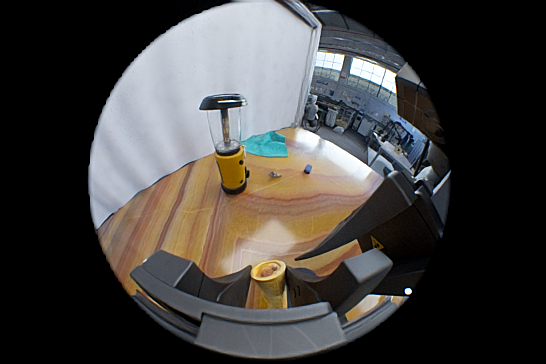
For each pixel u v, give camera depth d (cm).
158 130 21.9
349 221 6.4
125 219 16.0
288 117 69.2
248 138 53.0
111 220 12.4
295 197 32.5
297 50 33.6
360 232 5.5
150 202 23.3
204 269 16.3
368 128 408.8
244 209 28.0
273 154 46.2
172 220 21.9
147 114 16.2
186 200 26.9
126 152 15.4
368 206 5.2
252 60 28.1
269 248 21.9
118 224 13.5
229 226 24.2
